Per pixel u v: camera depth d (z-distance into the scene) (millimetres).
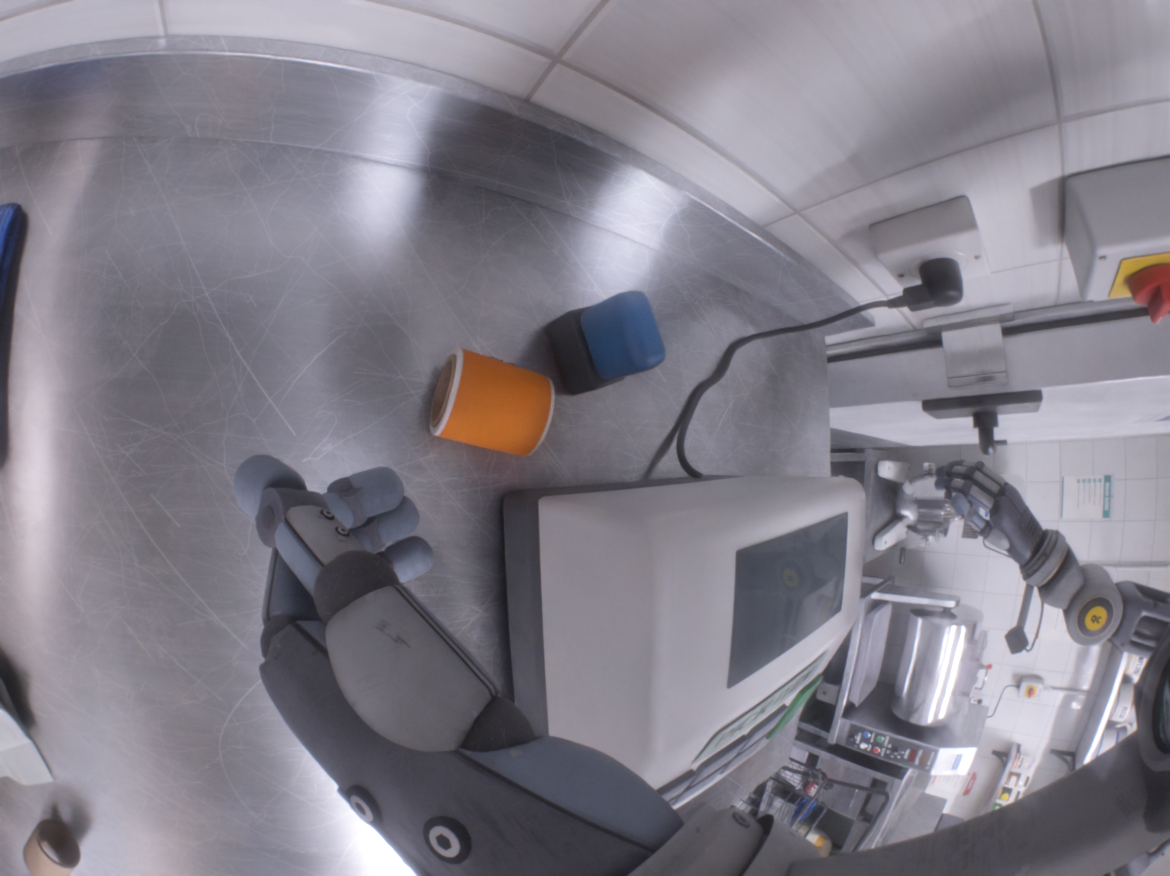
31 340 83
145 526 125
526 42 135
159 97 92
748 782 361
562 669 162
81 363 106
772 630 144
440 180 216
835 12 94
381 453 196
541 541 178
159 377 133
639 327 196
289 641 63
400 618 65
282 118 142
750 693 137
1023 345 303
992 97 96
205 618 138
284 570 81
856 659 1602
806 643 161
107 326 114
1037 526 249
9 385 74
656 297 302
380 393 197
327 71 121
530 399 194
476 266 228
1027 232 179
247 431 160
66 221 89
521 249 244
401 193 203
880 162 178
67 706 73
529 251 247
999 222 185
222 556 148
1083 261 128
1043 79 66
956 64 91
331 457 182
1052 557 222
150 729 104
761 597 140
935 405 410
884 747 1270
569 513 158
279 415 169
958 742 1023
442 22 118
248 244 158
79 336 104
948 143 141
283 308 170
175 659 124
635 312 195
